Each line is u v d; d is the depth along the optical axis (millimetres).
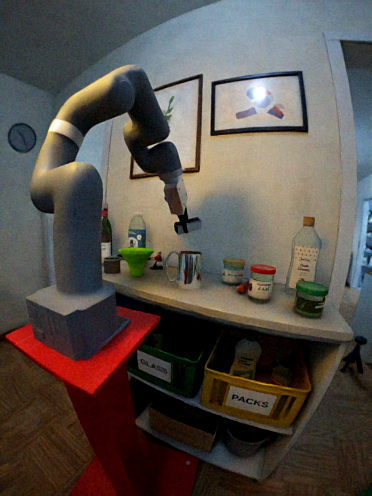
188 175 807
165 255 919
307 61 476
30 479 360
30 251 1467
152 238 941
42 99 1215
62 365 193
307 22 415
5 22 432
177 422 645
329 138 519
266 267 495
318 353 446
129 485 341
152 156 466
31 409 704
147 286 587
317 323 359
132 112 339
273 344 677
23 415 647
